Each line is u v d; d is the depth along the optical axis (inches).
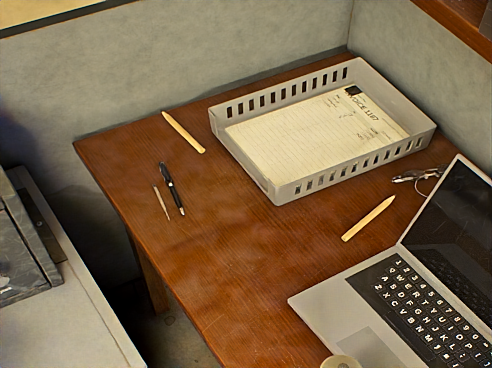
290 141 51.39
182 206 47.83
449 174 40.41
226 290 44.18
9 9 41.55
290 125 52.39
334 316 42.49
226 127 52.65
